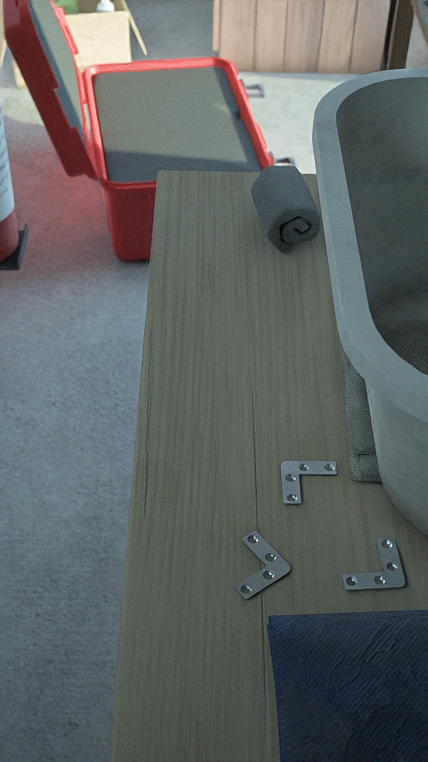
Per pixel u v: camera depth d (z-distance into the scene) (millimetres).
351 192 874
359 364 611
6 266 1797
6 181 1720
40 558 1847
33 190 2750
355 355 613
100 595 1791
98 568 1834
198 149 2478
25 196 2728
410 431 653
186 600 709
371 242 921
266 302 958
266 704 652
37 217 2655
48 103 2174
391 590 719
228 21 3177
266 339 918
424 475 682
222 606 706
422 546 749
